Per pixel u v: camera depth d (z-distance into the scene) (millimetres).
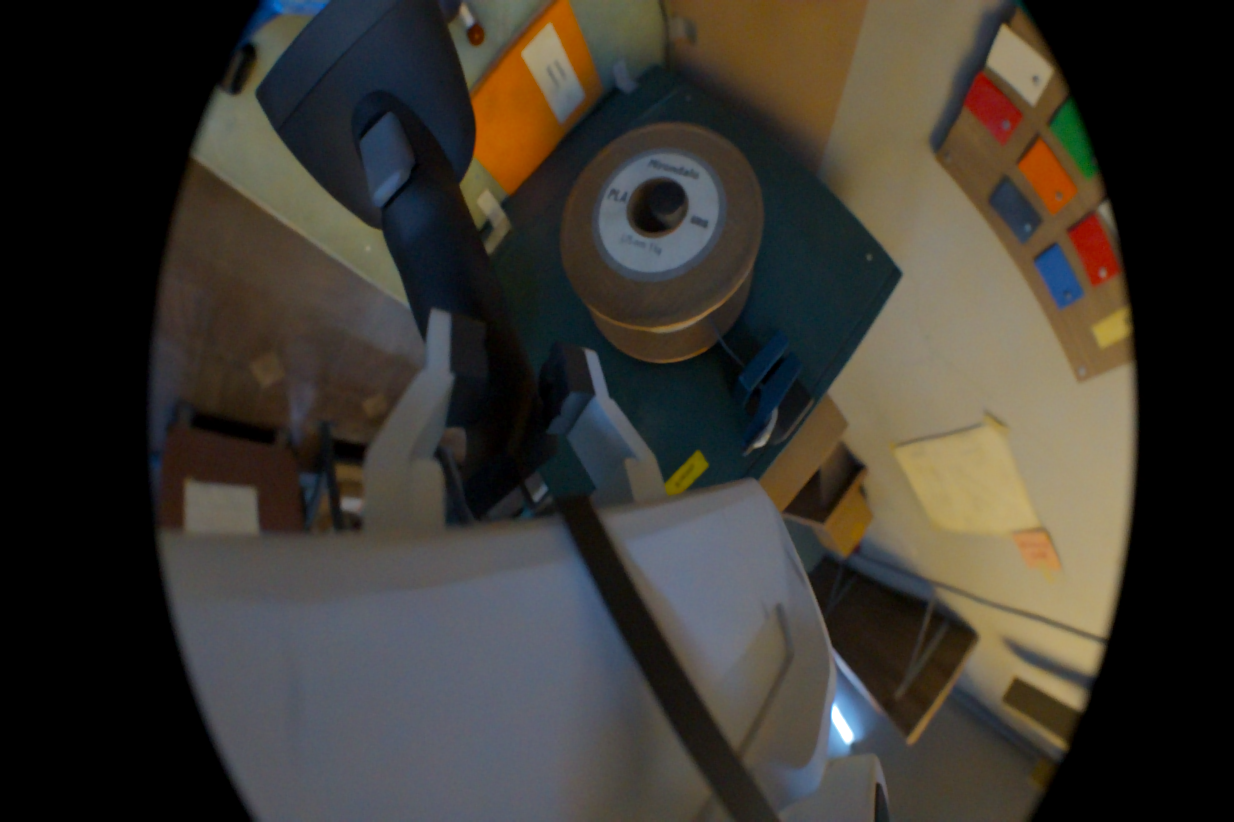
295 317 649
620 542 55
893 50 160
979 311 222
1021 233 130
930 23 113
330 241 230
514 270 361
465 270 84
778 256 288
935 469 417
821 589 1326
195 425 385
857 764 63
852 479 693
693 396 286
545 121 348
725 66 357
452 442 1833
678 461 279
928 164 200
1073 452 136
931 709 425
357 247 264
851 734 938
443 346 56
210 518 340
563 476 302
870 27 163
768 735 54
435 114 79
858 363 514
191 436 326
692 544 70
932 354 327
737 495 98
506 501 3067
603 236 250
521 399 88
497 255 374
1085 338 95
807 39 230
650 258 236
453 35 201
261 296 502
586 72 332
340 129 56
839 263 272
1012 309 176
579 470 299
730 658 60
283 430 763
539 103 324
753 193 227
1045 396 163
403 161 65
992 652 377
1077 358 109
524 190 385
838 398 650
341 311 806
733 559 79
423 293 80
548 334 332
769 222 296
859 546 949
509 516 3387
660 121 353
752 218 223
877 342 434
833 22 191
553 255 350
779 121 351
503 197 393
